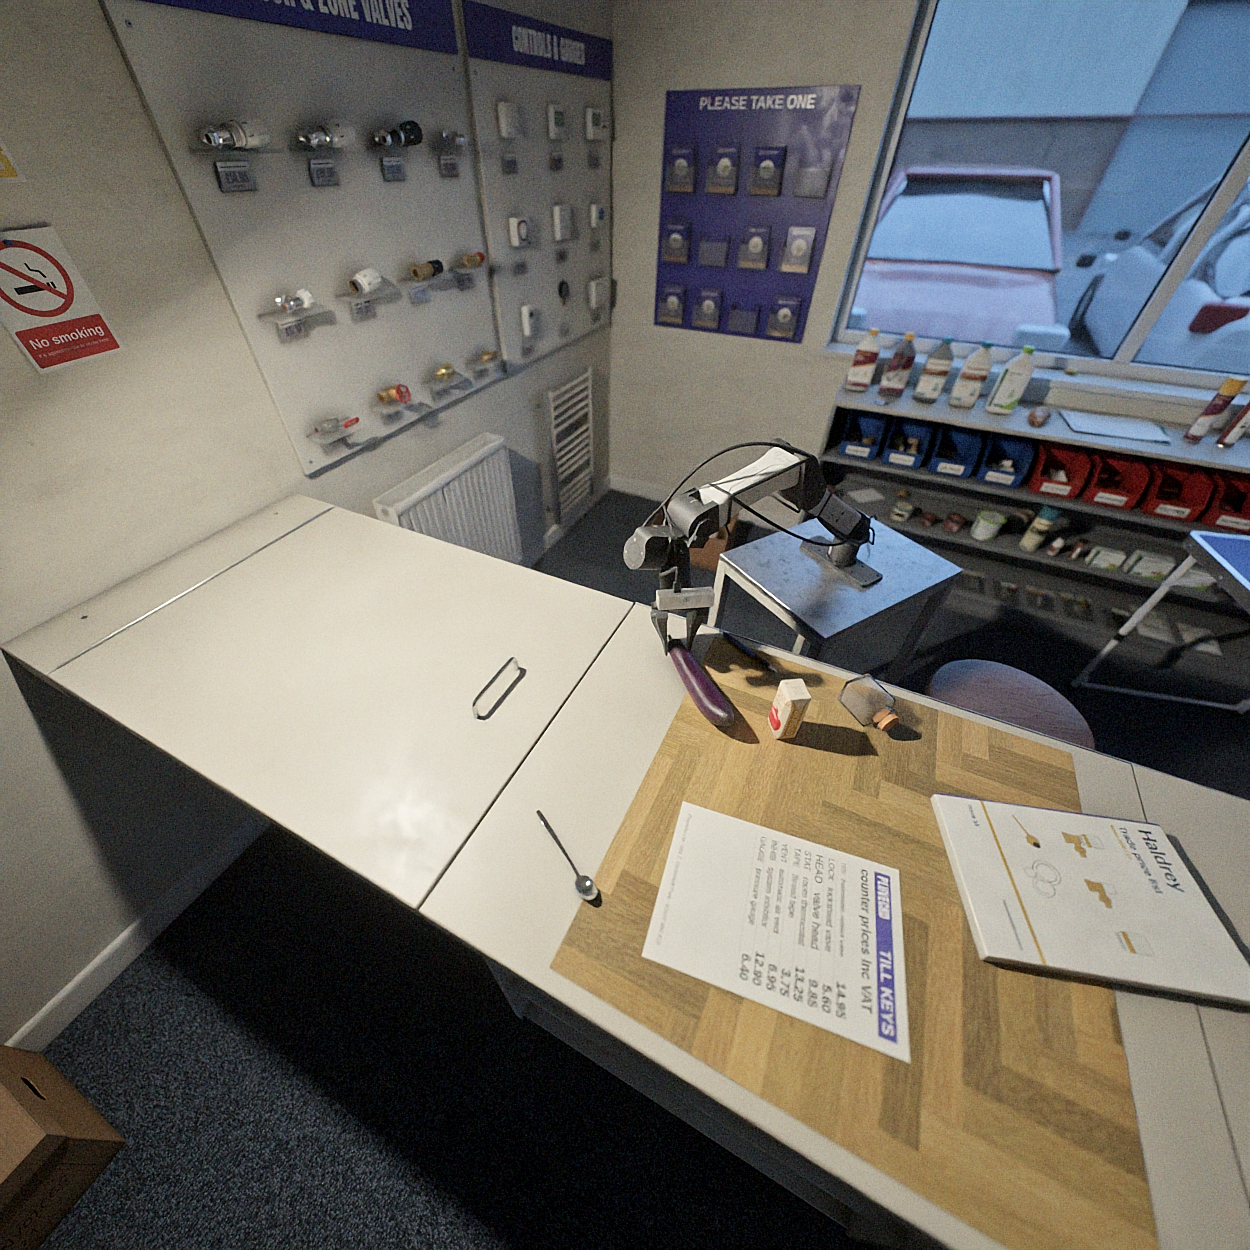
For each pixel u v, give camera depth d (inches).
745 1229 42.58
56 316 36.89
